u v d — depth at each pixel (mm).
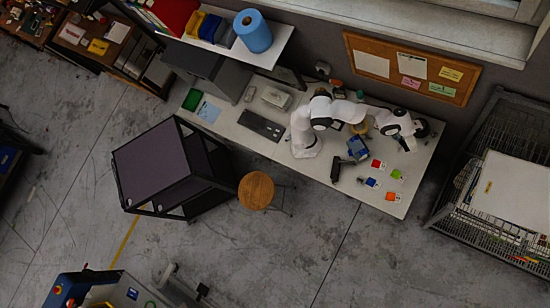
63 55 4643
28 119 5034
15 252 4338
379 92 2256
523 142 1907
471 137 2100
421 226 2833
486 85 1566
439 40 1416
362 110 1759
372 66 1927
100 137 4387
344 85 2439
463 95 1734
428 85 1818
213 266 3351
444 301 2616
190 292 3209
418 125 1866
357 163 2267
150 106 4242
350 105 1731
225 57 2376
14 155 4519
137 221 3810
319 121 1741
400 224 2893
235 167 3588
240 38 1881
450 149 2610
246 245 3300
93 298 2453
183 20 2188
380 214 2972
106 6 3488
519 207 1461
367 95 2406
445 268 2682
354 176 2249
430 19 1456
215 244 3411
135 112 4300
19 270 4223
